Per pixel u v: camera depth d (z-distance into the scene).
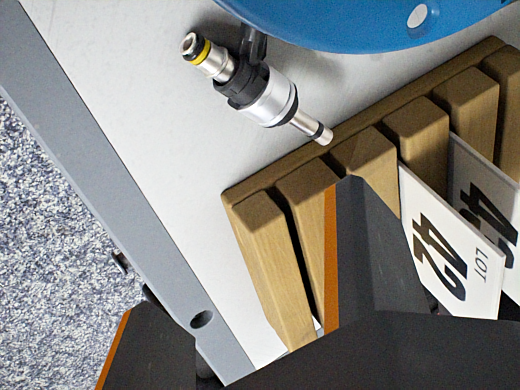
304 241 0.297
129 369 0.158
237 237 0.307
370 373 0.087
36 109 0.221
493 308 0.292
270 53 0.258
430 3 0.185
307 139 0.300
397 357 0.088
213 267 0.321
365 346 0.091
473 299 0.305
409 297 0.135
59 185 1.099
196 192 0.284
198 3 0.229
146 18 0.222
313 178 0.286
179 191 0.278
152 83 0.239
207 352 0.363
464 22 0.194
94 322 1.350
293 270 0.305
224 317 0.352
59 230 1.157
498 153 0.339
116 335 0.173
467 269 0.294
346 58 0.281
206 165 0.277
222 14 0.236
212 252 0.314
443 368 0.087
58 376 1.395
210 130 0.267
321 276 0.321
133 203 0.269
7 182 1.044
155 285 0.307
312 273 0.316
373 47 0.181
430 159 0.307
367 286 0.120
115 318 1.375
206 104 0.257
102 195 0.258
